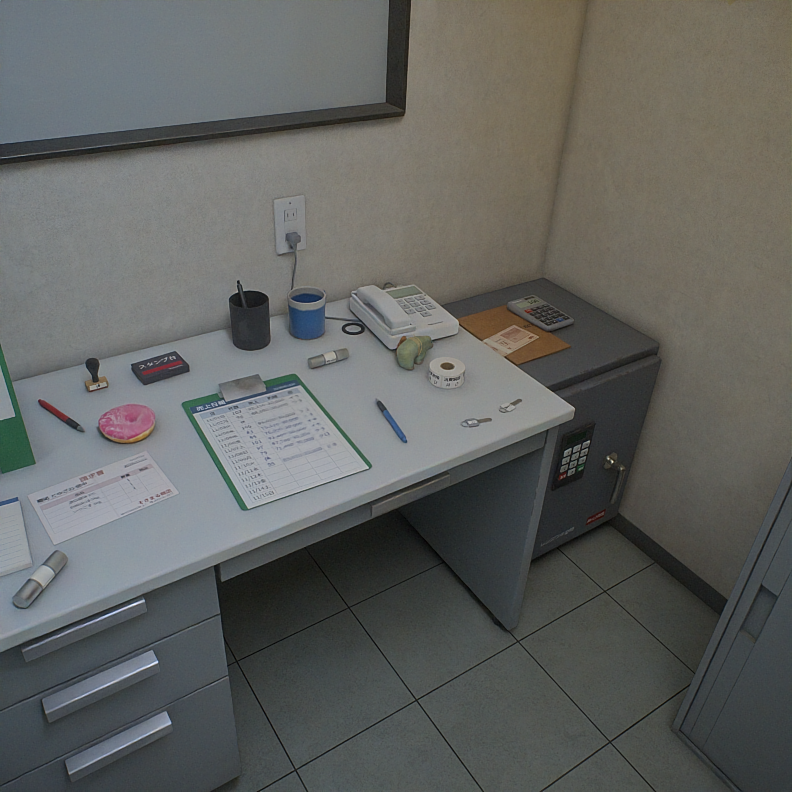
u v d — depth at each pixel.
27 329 1.368
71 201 1.300
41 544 1.056
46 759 1.122
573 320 1.836
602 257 1.888
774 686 1.350
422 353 1.489
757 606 1.346
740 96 1.469
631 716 1.642
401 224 1.729
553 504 1.823
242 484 1.174
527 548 1.630
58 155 1.233
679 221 1.667
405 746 1.562
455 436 1.309
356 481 1.198
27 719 1.060
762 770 1.432
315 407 1.356
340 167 1.564
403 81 1.539
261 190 1.490
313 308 1.521
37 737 1.088
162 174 1.364
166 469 1.202
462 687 1.684
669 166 1.649
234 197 1.465
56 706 1.047
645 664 1.756
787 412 1.574
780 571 1.270
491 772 1.524
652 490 1.968
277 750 1.542
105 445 1.245
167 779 1.317
